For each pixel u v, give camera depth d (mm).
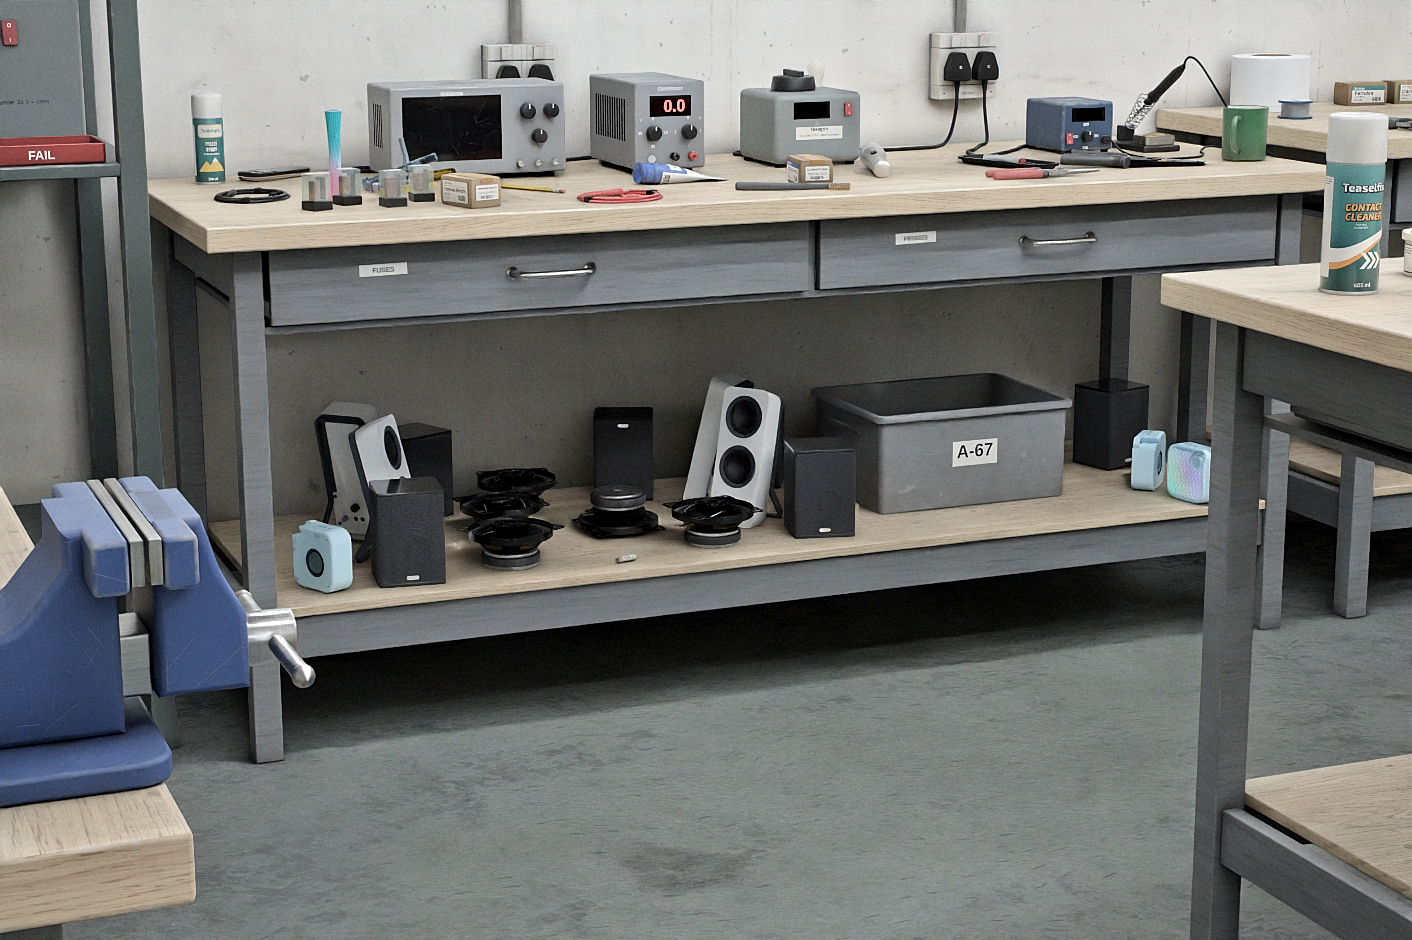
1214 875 3007
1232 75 4894
